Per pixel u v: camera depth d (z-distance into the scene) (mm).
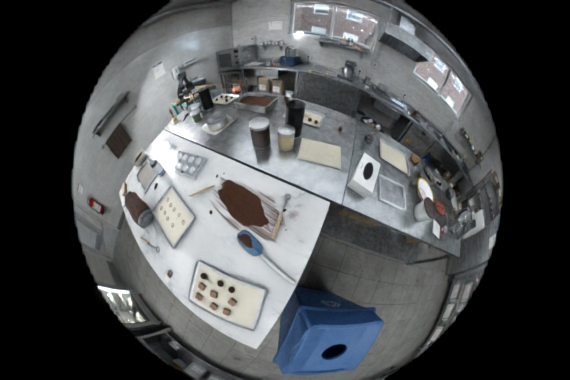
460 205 1172
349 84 1452
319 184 603
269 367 418
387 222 519
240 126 786
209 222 489
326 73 1537
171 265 365
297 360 210
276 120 825
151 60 561
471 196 848
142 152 592
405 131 1532
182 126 813
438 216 523
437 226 478
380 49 1010
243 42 1726
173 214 479
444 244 410
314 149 697
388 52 968
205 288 347
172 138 744
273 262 435
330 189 594
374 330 271
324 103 1948
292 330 393
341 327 321
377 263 1161
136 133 1074
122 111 604
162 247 395
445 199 598
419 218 496
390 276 1054
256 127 572
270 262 424
